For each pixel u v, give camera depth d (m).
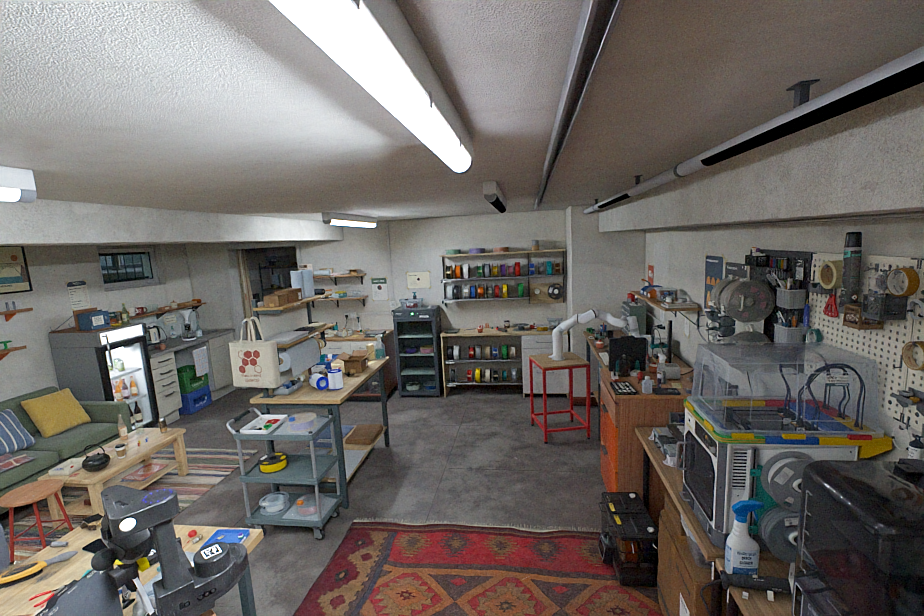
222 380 6.264
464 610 2.439
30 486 3.109
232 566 1.192
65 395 4.275
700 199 2.034
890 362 1.581
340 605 2.521
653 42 0.772
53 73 0.770
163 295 6.000
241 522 3.353
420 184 2.479
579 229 4.969
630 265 4.952
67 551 1.941
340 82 0.882
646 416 2.899
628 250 4.929
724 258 2.937
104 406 4.377
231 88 0.884
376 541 3.047
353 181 2.231
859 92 0.836
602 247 4.964
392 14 0.572
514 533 3.051
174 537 1.091
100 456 3.380
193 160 1.537
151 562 1.491
